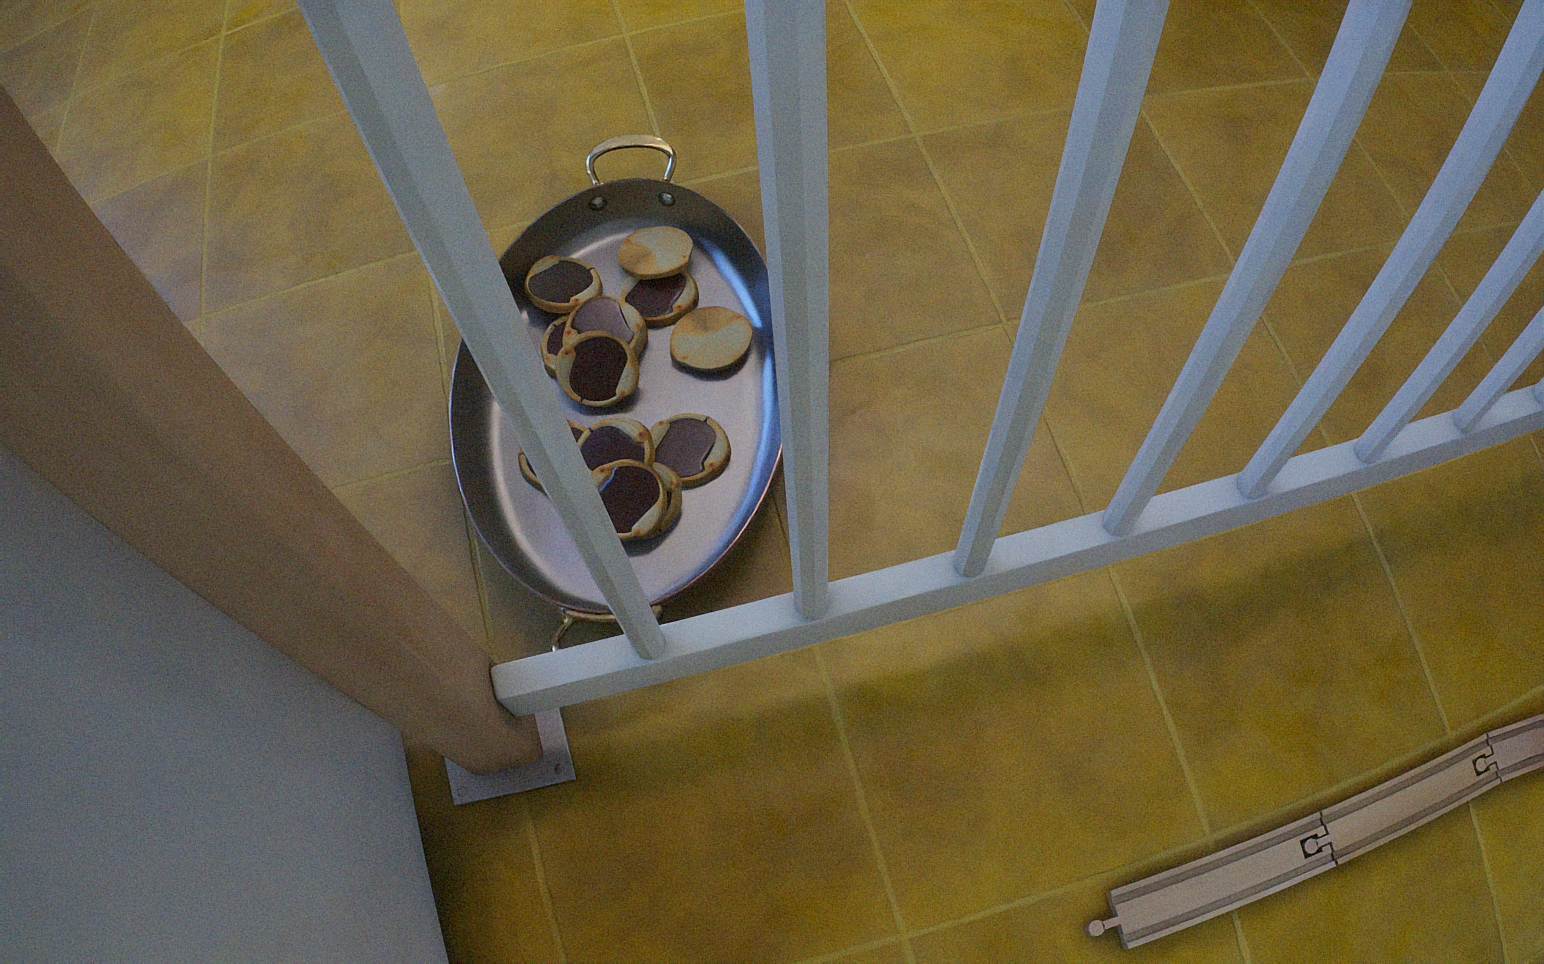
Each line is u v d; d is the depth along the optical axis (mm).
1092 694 706
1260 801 667
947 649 724
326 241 894
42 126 1011
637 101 935
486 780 701
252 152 948
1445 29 962
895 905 659
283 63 999
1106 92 277
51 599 330
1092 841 667
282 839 466
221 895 389
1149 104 909
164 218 925
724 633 617
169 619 421
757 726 711
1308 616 716
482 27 992
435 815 697
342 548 416
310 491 395
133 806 346
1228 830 662
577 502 419
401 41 215
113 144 979
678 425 791
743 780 697
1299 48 940
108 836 321
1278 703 693
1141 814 671
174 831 370
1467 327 491
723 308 827
